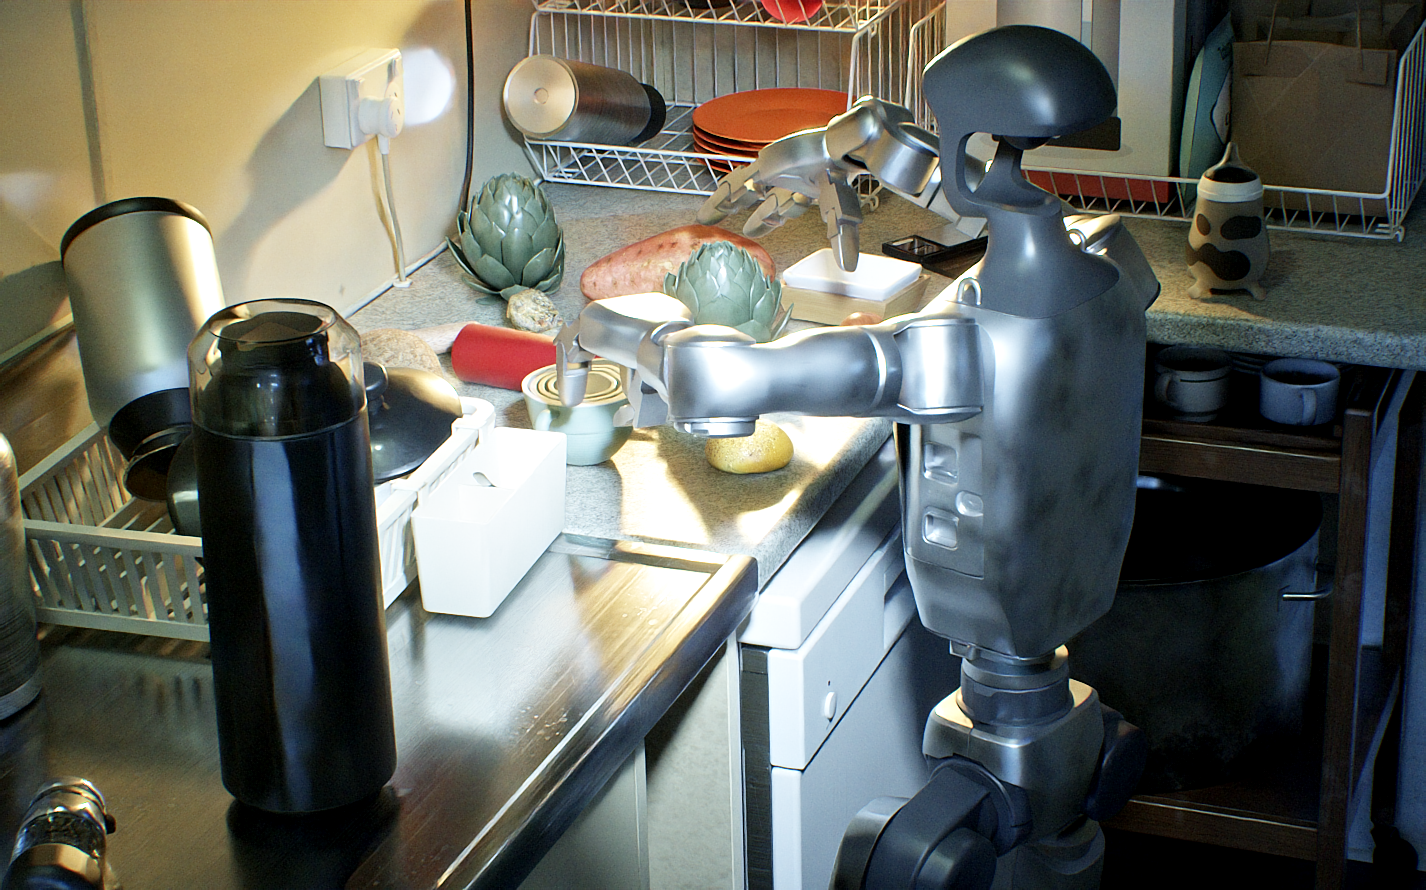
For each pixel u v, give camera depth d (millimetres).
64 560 2239
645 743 2389
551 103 3080
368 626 1904
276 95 2696
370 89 2799
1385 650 3437
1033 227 2175
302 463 1833
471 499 2280
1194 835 3135
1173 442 2974
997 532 2190
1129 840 3660
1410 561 3384
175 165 2542
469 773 1997
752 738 2431
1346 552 2944
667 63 3547
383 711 1938
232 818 1947
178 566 2247
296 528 1847
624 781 2140
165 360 2274
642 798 2180
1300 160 3027
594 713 2064
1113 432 2249
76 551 2256
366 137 2803
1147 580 3147
